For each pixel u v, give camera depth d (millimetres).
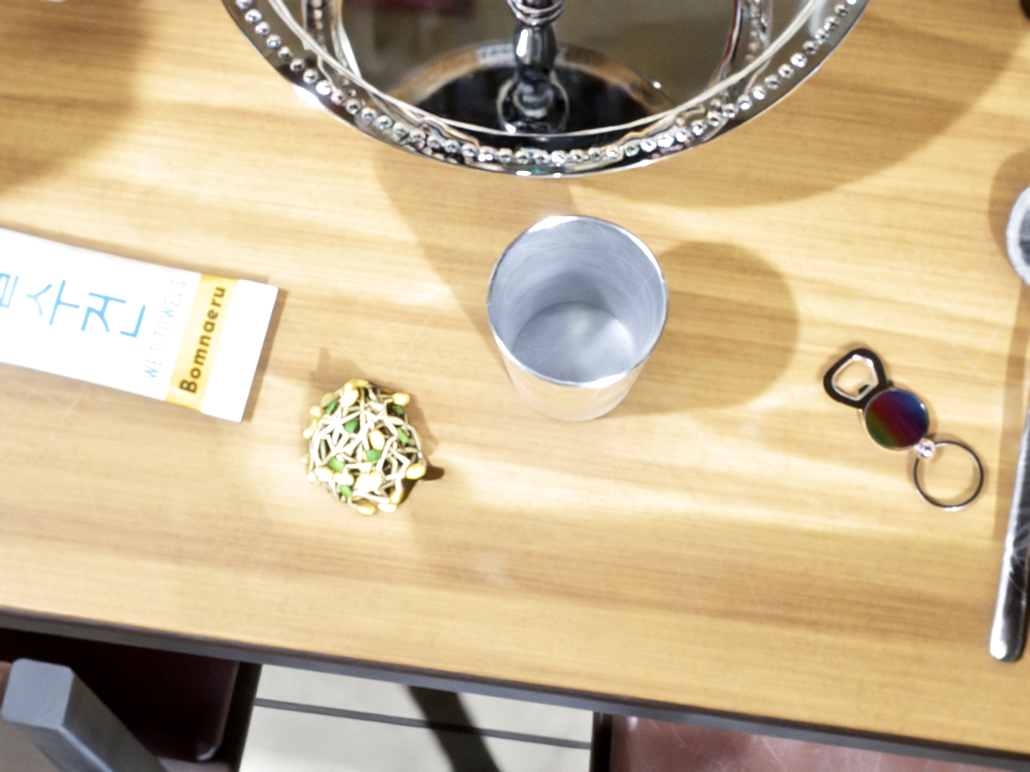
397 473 1084
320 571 1074
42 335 1093
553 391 1035
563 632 1067
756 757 1310
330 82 1037
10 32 1150
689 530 1080
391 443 1078
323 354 1104
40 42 1149
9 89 1142
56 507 1083
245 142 1134
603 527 1080
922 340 1106
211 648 1075
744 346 1105
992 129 1137
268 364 1102
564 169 1026
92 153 1132
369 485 1068
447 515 1082
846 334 1107
